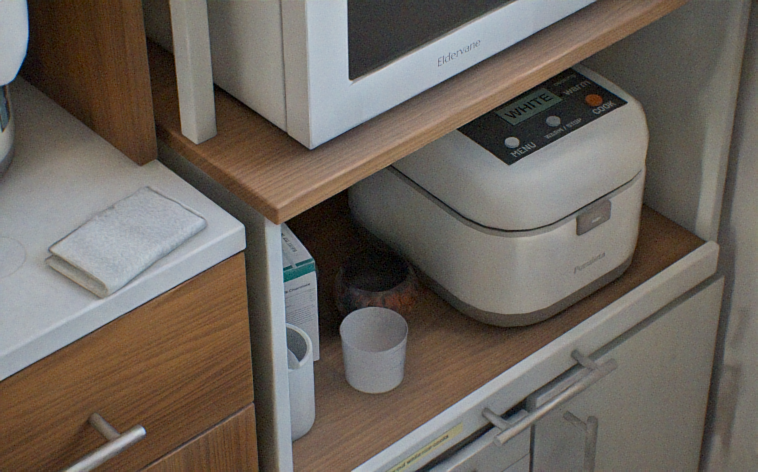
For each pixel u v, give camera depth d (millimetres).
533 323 1910
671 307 2020
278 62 1493
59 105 1621
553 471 2007
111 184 1534
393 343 1908
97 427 1470
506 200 1802
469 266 1871
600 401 2005
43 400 1432
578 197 1835
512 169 1801
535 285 1871
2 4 1324
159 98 1595
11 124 1537
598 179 1843
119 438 1454
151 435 1541
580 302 1956
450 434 1825
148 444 1544
